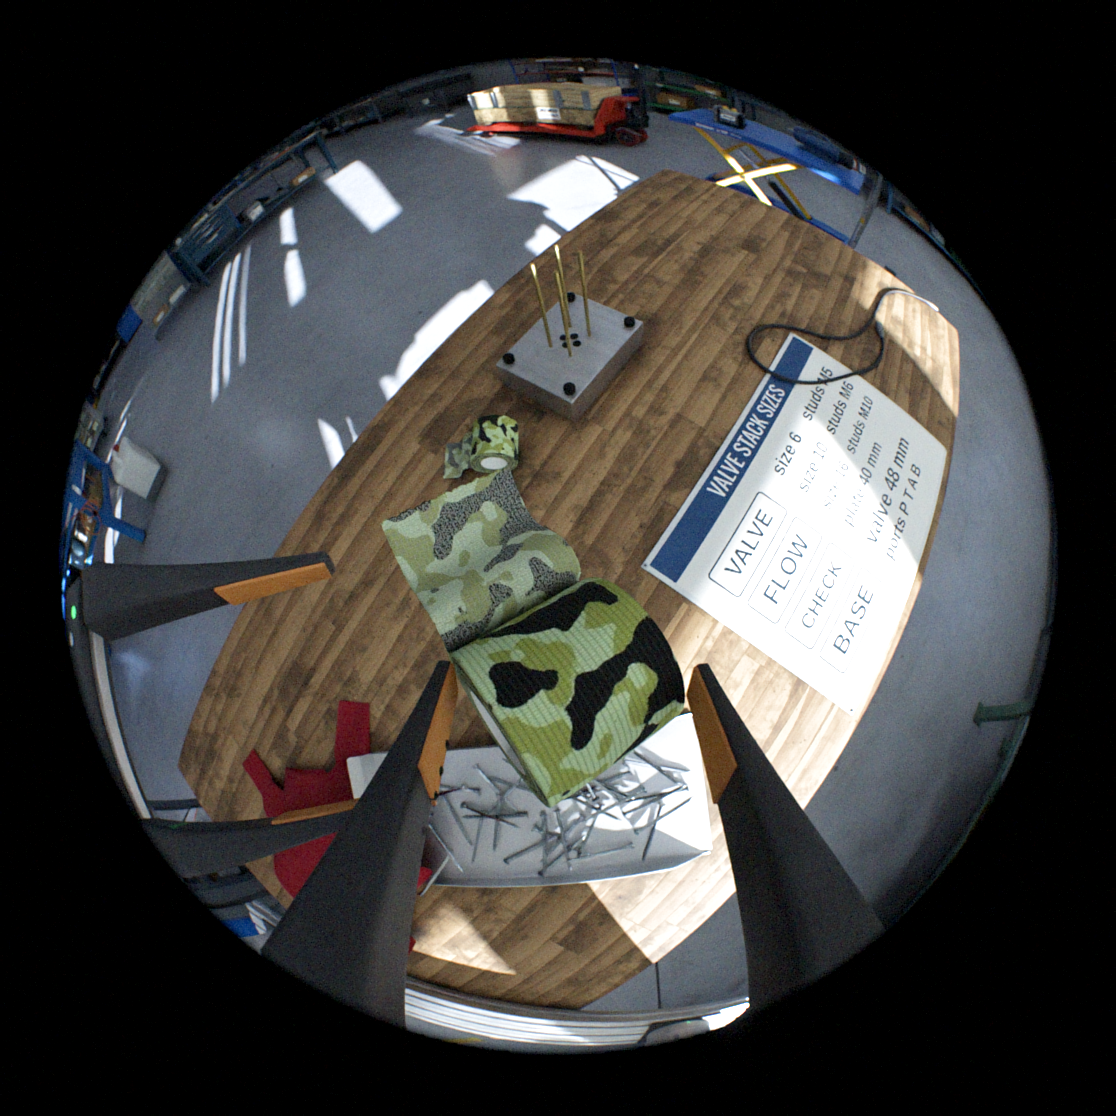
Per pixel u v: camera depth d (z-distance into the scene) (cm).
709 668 11.9
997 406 128.8
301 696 49.4
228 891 77.9
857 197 181.6
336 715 48.2
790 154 88.1
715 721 10.1
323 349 180.3
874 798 104.0
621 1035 27.2
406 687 48.1
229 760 48.2
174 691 146.6
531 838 42.0
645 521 49.5
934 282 153.4
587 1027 29.0
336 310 187.6
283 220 253.1
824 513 46.7
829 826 104.8
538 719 10.3
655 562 48.0
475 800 43.8
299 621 52.0
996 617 108.9
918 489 45.4
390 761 8.5
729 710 10.3
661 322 56.4
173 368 215.8
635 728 11.4
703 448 50.8
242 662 51.8
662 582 47.6
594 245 62.5
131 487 155.6
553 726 10.4
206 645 149.4
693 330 55.5
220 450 175.9
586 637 11.6
